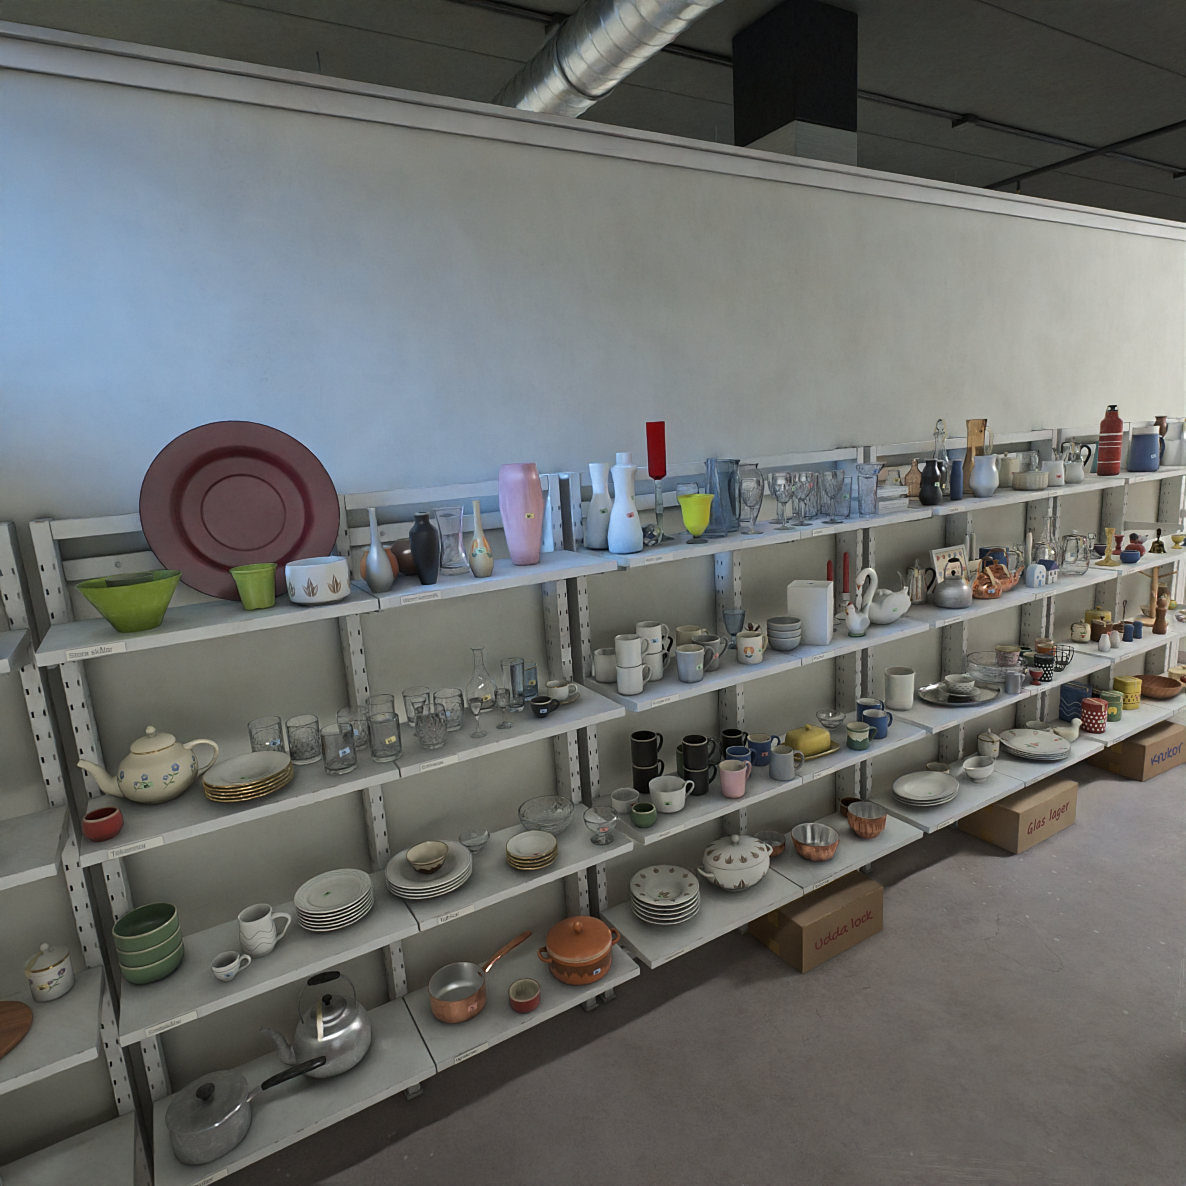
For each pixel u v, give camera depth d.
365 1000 2.134
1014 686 2.930
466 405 2.037
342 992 2.096
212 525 1.664
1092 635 3.535
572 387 2.190
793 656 2.308
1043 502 3.371
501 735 1.835
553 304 2.123
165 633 1.412
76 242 1.564
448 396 2.008
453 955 2.258
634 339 2.272
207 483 1.663
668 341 2.334
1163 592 3.890
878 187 2.672
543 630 2.256
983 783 3.056
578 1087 2.141
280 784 1.592
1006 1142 1.899
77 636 1.428
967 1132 1.932
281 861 1.959
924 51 3.579
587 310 2.179
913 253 2.830
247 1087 1.701
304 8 2.912
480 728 1.889
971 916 2.758
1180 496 3.974
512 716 1.958
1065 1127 1.929
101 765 1.664
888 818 2.836
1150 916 2.696
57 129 1.523
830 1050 2.211
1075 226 3.324
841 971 2.525
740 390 2.505
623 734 2.462
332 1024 1.823
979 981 2.441
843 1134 1.949
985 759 3.119
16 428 1.558
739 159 2.355
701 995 2.459
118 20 2.912
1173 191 6.275
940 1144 1.905
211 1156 1.616
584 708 1.982
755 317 2.493
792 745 2.509
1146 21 3.431
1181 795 3.504
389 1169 1.934
